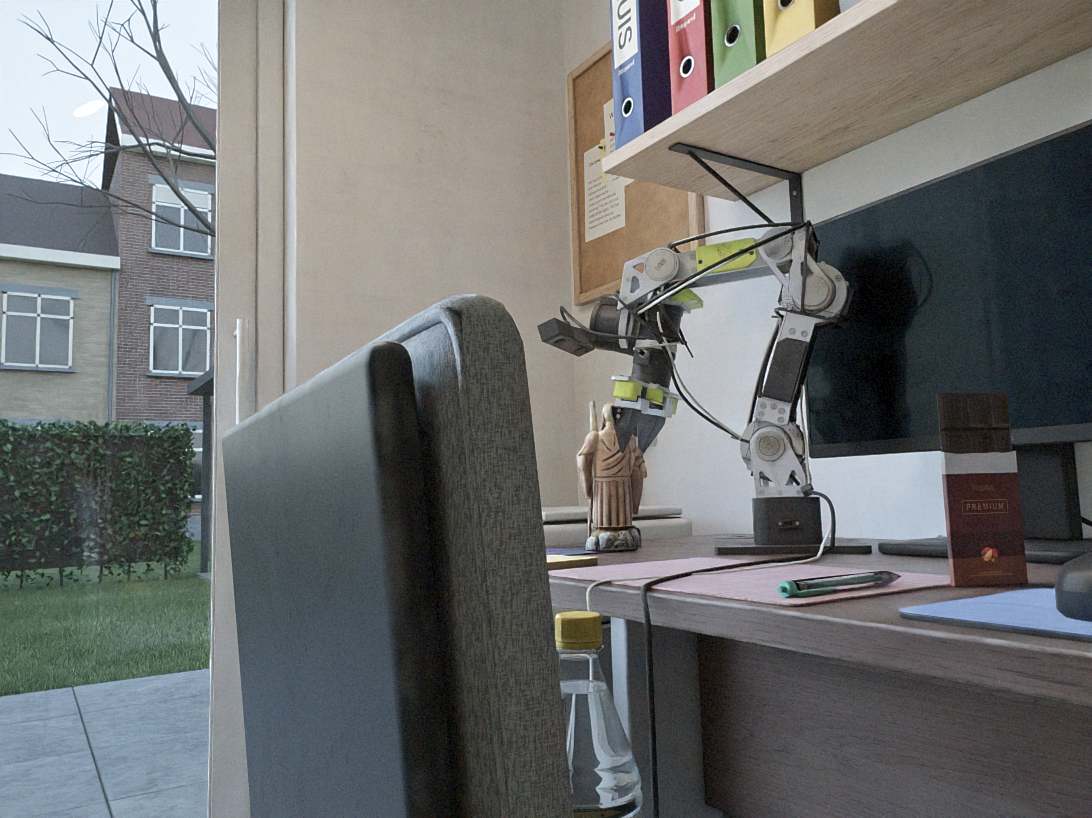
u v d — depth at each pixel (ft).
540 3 6.589
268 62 5.636
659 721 4.126
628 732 4.033
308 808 1.395
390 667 0.941
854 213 3.562
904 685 3.298
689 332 5.295
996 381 3.008
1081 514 3.319
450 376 0.982
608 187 6.003
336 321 5.427
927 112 3.865
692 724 4.235
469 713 0.964
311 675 1.312
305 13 5.534
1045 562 2.593
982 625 1.489
